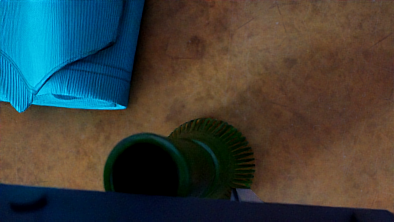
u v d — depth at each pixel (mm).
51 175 173
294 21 145
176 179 81
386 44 141
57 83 136
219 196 115
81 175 170
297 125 153
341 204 155
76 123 166
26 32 142
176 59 155
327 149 153
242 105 155
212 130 119
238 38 150
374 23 141
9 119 171
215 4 149
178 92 157
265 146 156
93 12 124
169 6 151
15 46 148
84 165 169
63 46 126
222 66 153
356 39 143
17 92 151
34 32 135
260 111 154
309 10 144
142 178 70
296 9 144
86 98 152
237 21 149
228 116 156
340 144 151
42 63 133
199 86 156
